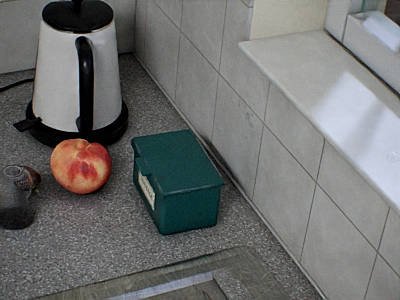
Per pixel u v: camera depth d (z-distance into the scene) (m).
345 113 1.178
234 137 1.422
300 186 1.254
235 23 1.343
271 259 1.304
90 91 1.369
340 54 1.312
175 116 1.597
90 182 1.353
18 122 1.470
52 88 1.444
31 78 1.654
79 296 1.206
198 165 1.338
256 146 1.357
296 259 1.301
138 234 1.327
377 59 1.259
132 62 1.742
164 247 1.307
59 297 1.200
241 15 1.320
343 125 1.154
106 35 1.420
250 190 1.405
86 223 1.337
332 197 1.179
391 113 1.188
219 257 1.294
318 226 1.228
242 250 1.310
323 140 1.173
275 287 1.250
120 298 1.213
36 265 1.253
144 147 1.365
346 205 1.150
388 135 1.143
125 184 1.423
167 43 1.605
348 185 1.137
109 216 1.355
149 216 1.363
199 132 1.548
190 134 1.404
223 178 1.457
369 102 1.207
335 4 1.330
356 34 1.295
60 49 1.405
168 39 1.597
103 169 1.359
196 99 1.533
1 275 1.229
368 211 1.104
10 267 1.244
